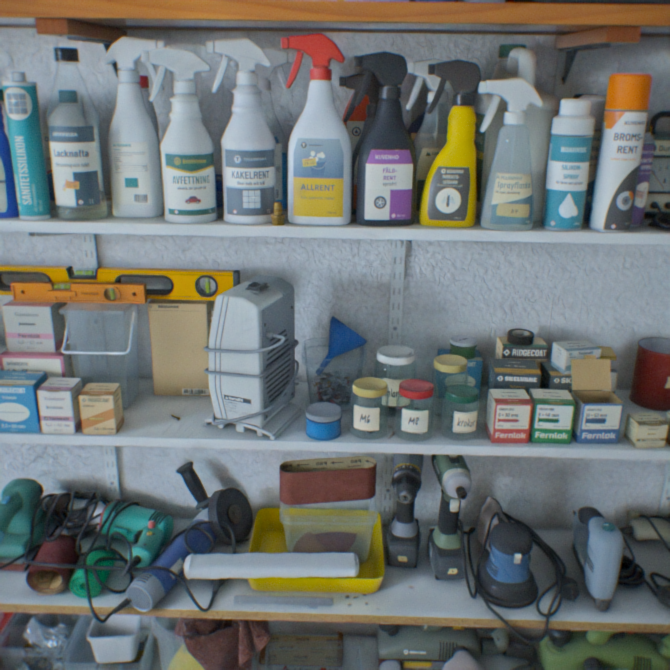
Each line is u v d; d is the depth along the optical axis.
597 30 1.091
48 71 1.371
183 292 1.402
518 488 1.639
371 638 1.763
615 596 1.443
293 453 1.625
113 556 1.483
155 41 1.155
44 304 1.364
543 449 1.290
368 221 1.177
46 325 1.361
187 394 1.475
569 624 1.377
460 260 1.469
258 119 1.148
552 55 1.337
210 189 1.182
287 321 1.338
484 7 1.040
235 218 1.179
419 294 1.495
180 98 1.134
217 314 1.256
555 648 1.636
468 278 1.481
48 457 1.646
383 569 1.442
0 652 1.666
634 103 1.095
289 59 1.235
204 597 1.423
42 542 1.563
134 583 1.374
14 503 1.493
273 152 1.170
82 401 1.291
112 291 1.375
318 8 1.047
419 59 1.345
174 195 1.167
